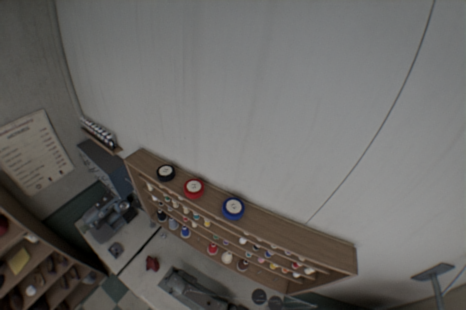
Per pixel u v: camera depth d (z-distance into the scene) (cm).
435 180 19.5
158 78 44.6
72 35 58.5
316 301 76.8
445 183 18.1
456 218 17.5
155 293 82.1
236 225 44.8
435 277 22.7
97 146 101.4
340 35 20.1
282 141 35.7
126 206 116.6
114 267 90.5
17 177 63.7
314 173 35.3
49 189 86.9
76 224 110.1
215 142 46.4
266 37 26.3
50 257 82.3
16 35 43.8
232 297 85.4
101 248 99.6
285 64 27.2
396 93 19.2
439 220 20.8
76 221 113.4
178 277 77.7
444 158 17.1
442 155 17.3
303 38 23.4
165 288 86.0
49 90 72.4
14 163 61.1
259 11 24.2
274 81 29.9
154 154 68.8
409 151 21.4
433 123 16.8
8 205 49.9
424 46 13.2
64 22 57.2
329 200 36.6
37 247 67.8
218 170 52.2
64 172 95.8
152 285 86.2
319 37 22.0
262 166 42.3
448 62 11.6
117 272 88.2
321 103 27.4
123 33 42.1
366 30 17.5
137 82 50.3
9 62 46.0
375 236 33.6
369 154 26.5
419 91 16.6
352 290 52.1
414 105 18.0
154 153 68.3
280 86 29.8
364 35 18.1
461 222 16.7
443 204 19.3
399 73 17.6
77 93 87.7
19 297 48.1
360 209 32.9
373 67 19.6
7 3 32.3
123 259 97.1
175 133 53.5
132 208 122.5
